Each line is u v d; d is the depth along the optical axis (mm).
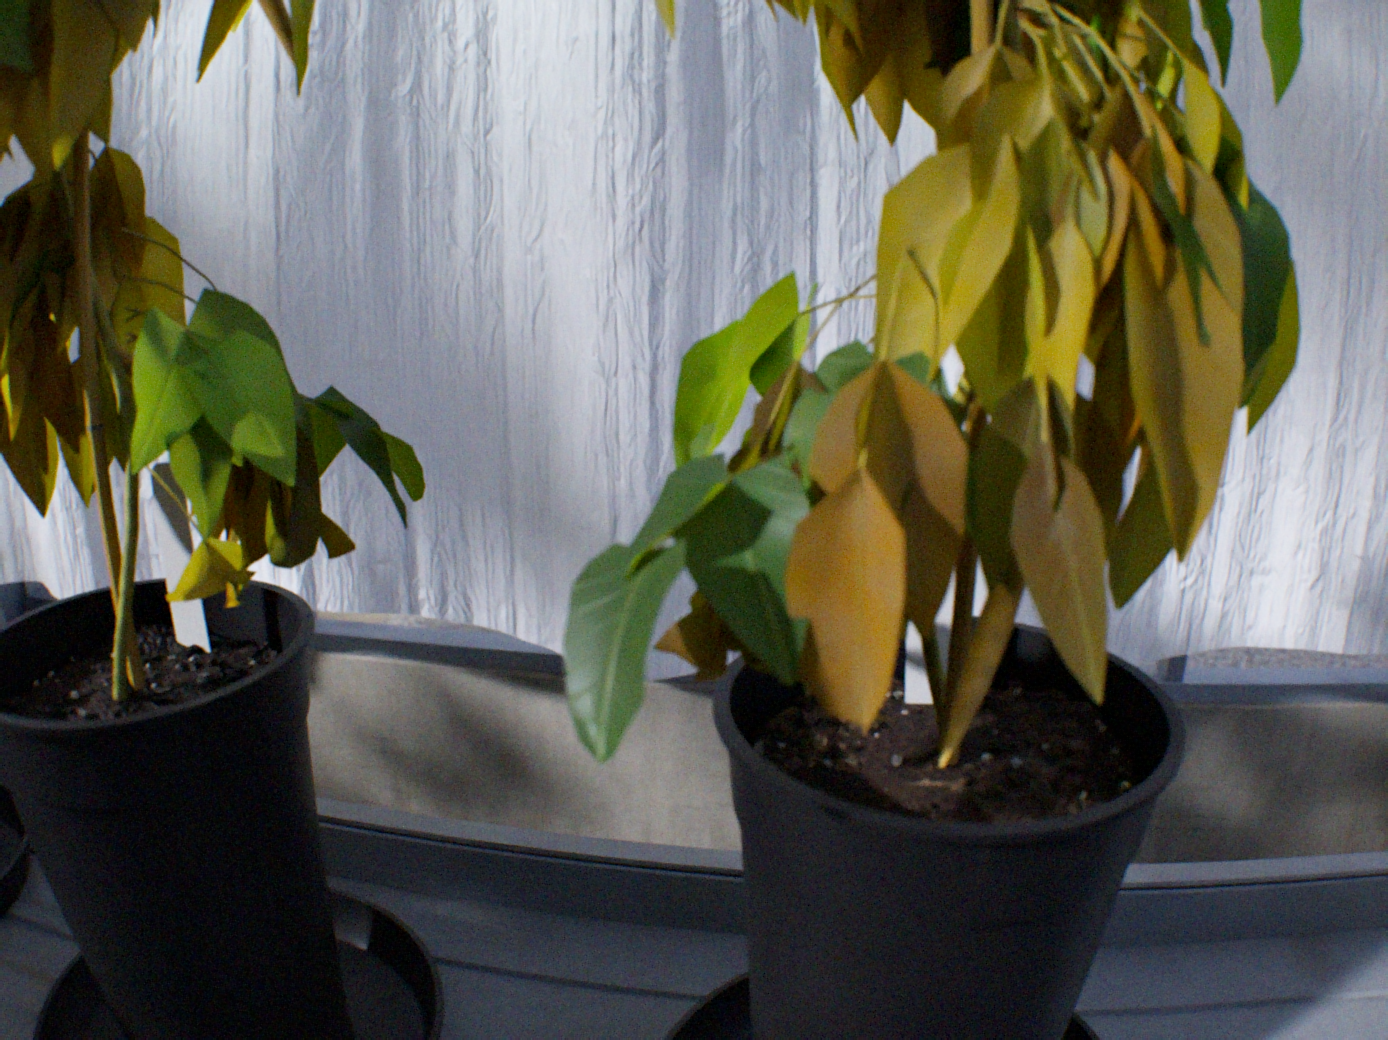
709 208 1164
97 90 250
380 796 1707
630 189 1138
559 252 1231
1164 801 1465
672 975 499
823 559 225
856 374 249
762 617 233
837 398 236
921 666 362
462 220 1279
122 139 1305
